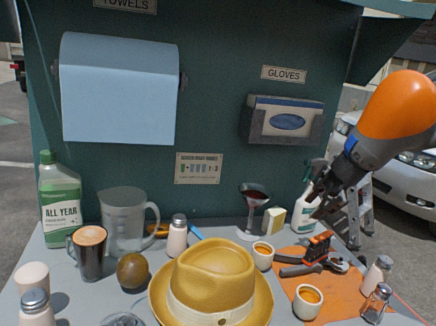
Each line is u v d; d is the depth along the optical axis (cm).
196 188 88.5
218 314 54.3
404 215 332.8
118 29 66.8
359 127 59.1
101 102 56.1
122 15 65.9
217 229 88.6
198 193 89.4
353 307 65.1
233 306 55.6
